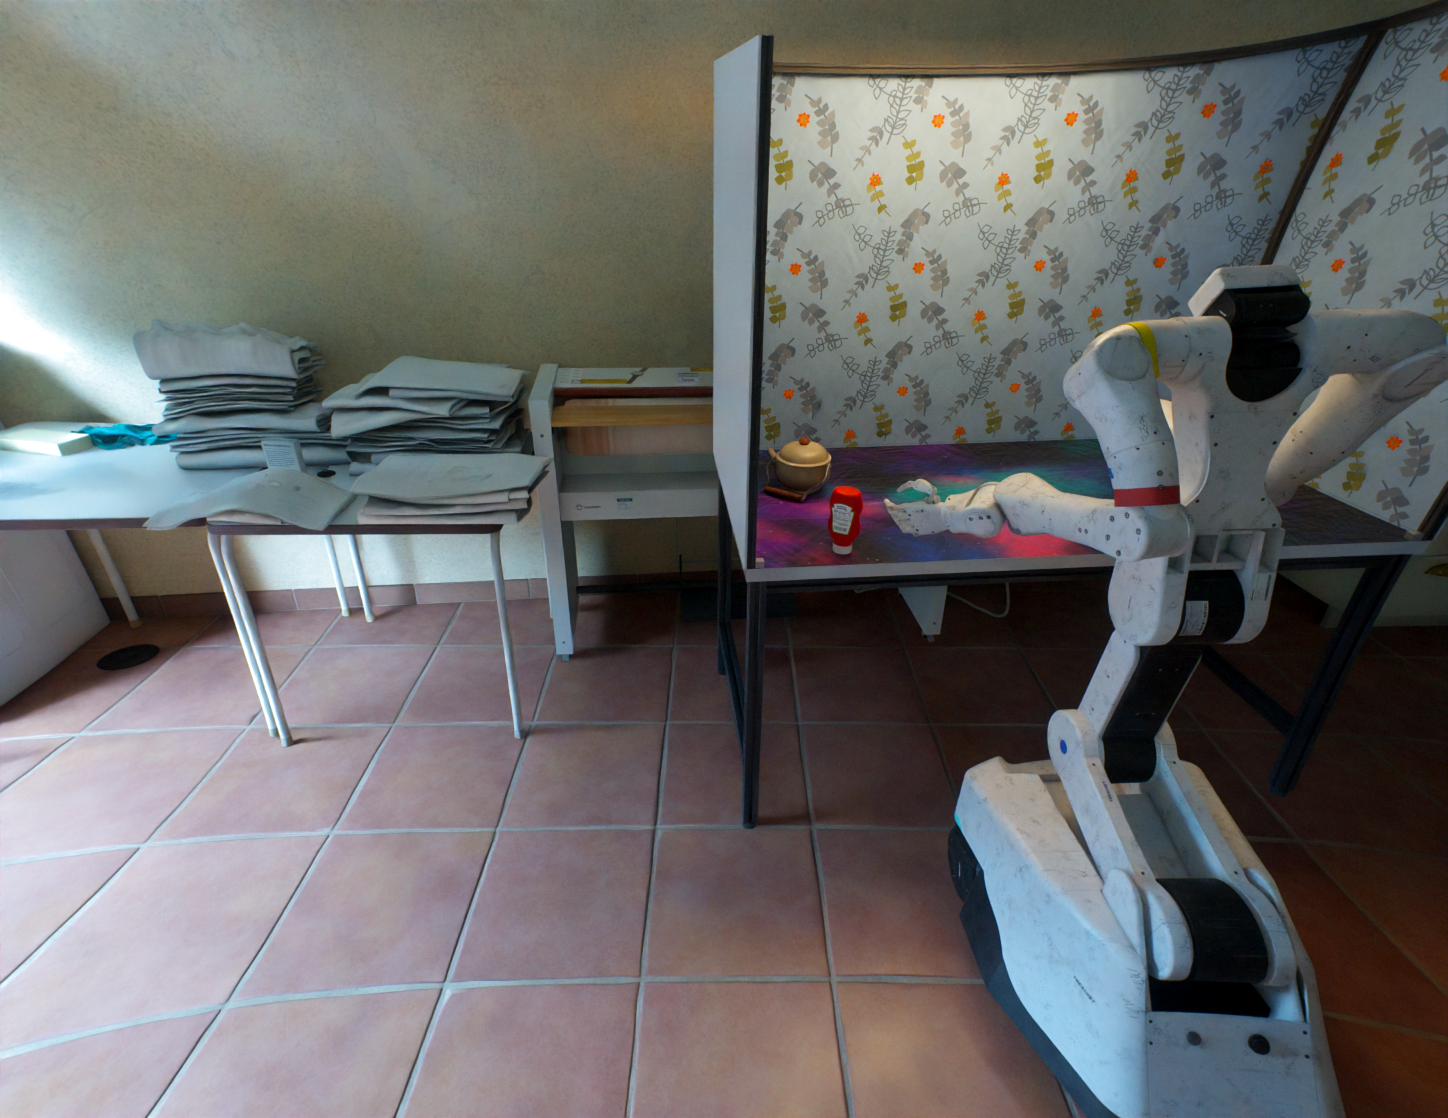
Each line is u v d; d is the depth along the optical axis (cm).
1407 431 200.0
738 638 296.1
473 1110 158.4
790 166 208.0
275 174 242.8
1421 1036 183.4
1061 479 226.2
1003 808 175.2
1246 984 159.5
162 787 230.1
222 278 253.9
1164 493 120.3
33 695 266.1
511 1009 174.0
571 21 233.5
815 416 240.5
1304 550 193.4
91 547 289.1
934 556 184.4
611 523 307.6
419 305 263.1
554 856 208.2
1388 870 216.3
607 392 249.5
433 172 246.3
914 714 260.3
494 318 267.5
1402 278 202.3
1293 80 216.1
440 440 234.4
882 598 323.6
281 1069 166.6
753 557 176.1
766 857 208.9
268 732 248.7
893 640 297.3
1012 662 287.0
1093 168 218.0
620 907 195.3
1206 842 157.1
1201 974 144.2
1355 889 210.2
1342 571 304.1
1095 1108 153.5
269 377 235.0
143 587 297.9
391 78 235.1
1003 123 210.0
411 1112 158.7
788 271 219.9
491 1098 159.9
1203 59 208.7
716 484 260.9
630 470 267.7
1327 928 200.0
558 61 237.2
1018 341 237.7
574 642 292.1
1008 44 249.7
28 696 265.8
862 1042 169.2
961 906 197.9
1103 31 252.0
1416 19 206.2
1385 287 205.6
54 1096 169.3
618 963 182.9
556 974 180.5
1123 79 209.5
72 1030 177.9
